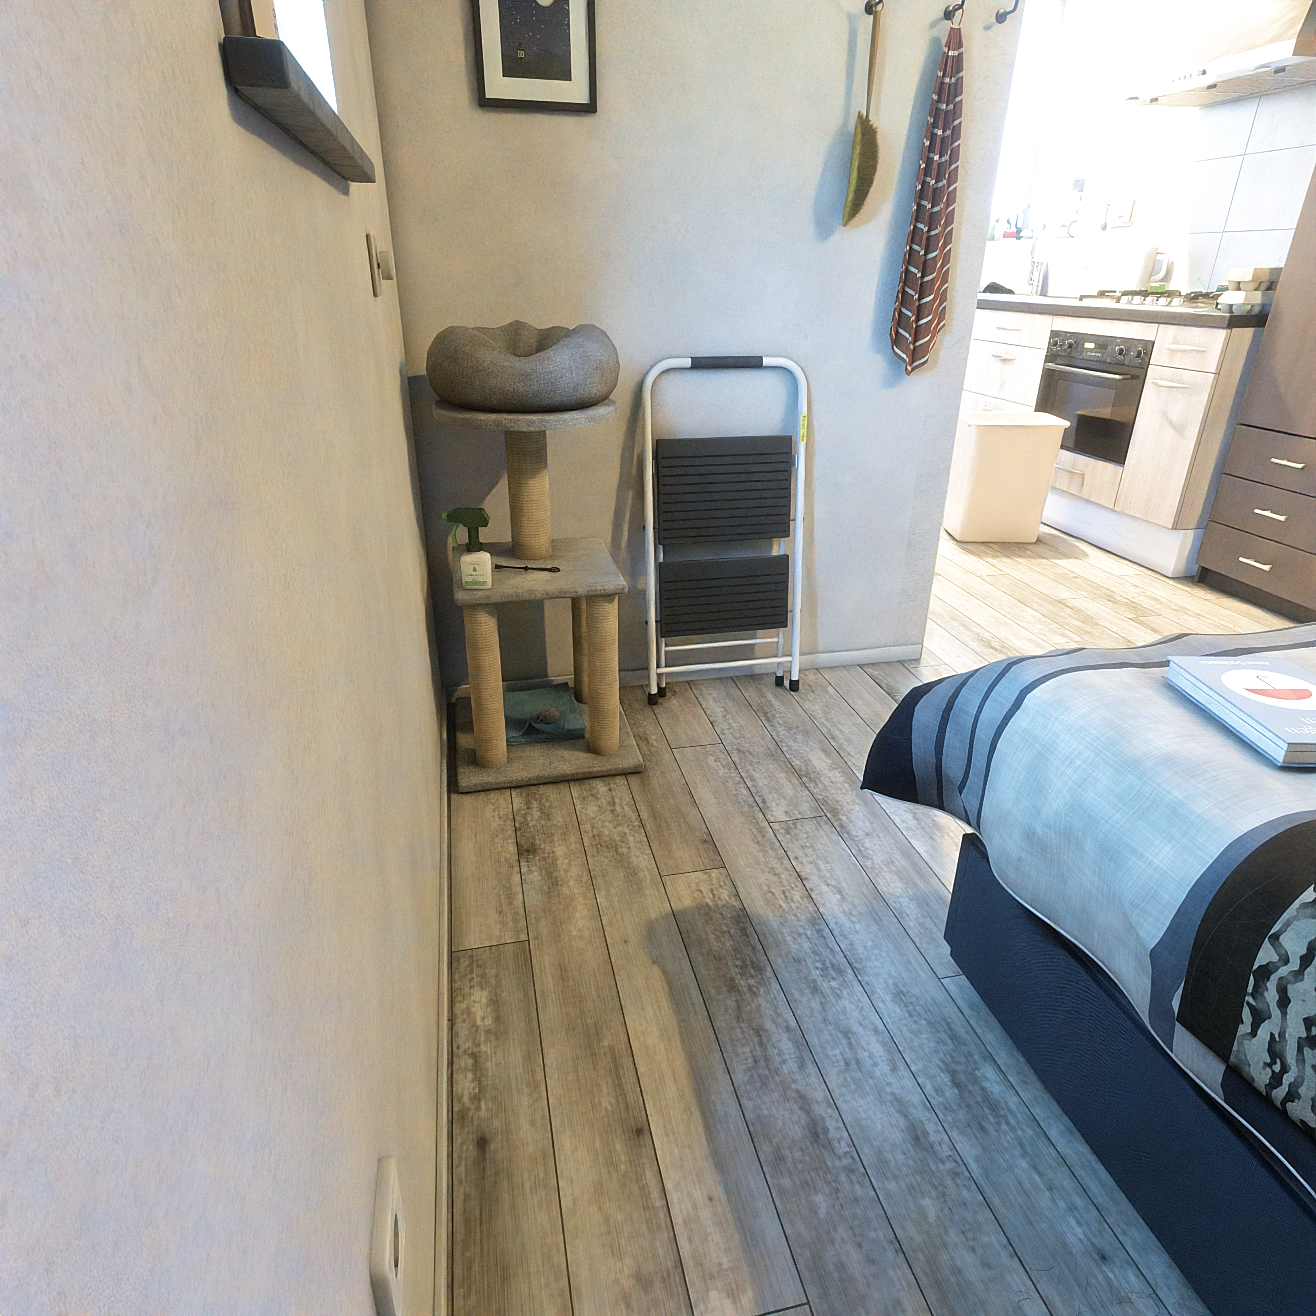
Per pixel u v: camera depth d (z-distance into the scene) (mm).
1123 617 2867
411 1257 779
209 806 318
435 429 1981
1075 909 1024
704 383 2078
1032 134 4985
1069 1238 1043
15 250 213
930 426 2260
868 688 2366
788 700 2296
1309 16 2747
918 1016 1338
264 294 493
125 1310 225
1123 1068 1037
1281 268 2833
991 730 1156
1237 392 2968
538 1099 1199
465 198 1808
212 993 306
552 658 2286
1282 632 1254
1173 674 1099
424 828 1301
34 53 235
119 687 249
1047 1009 1169
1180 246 3710
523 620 2223
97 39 280
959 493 3601
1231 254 3479
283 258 562
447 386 1612
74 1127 205
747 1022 1322
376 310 1251
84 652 229
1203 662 1090
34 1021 191
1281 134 3248
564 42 1729
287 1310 372
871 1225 1051
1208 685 1028
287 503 503
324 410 675
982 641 2672
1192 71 3021
